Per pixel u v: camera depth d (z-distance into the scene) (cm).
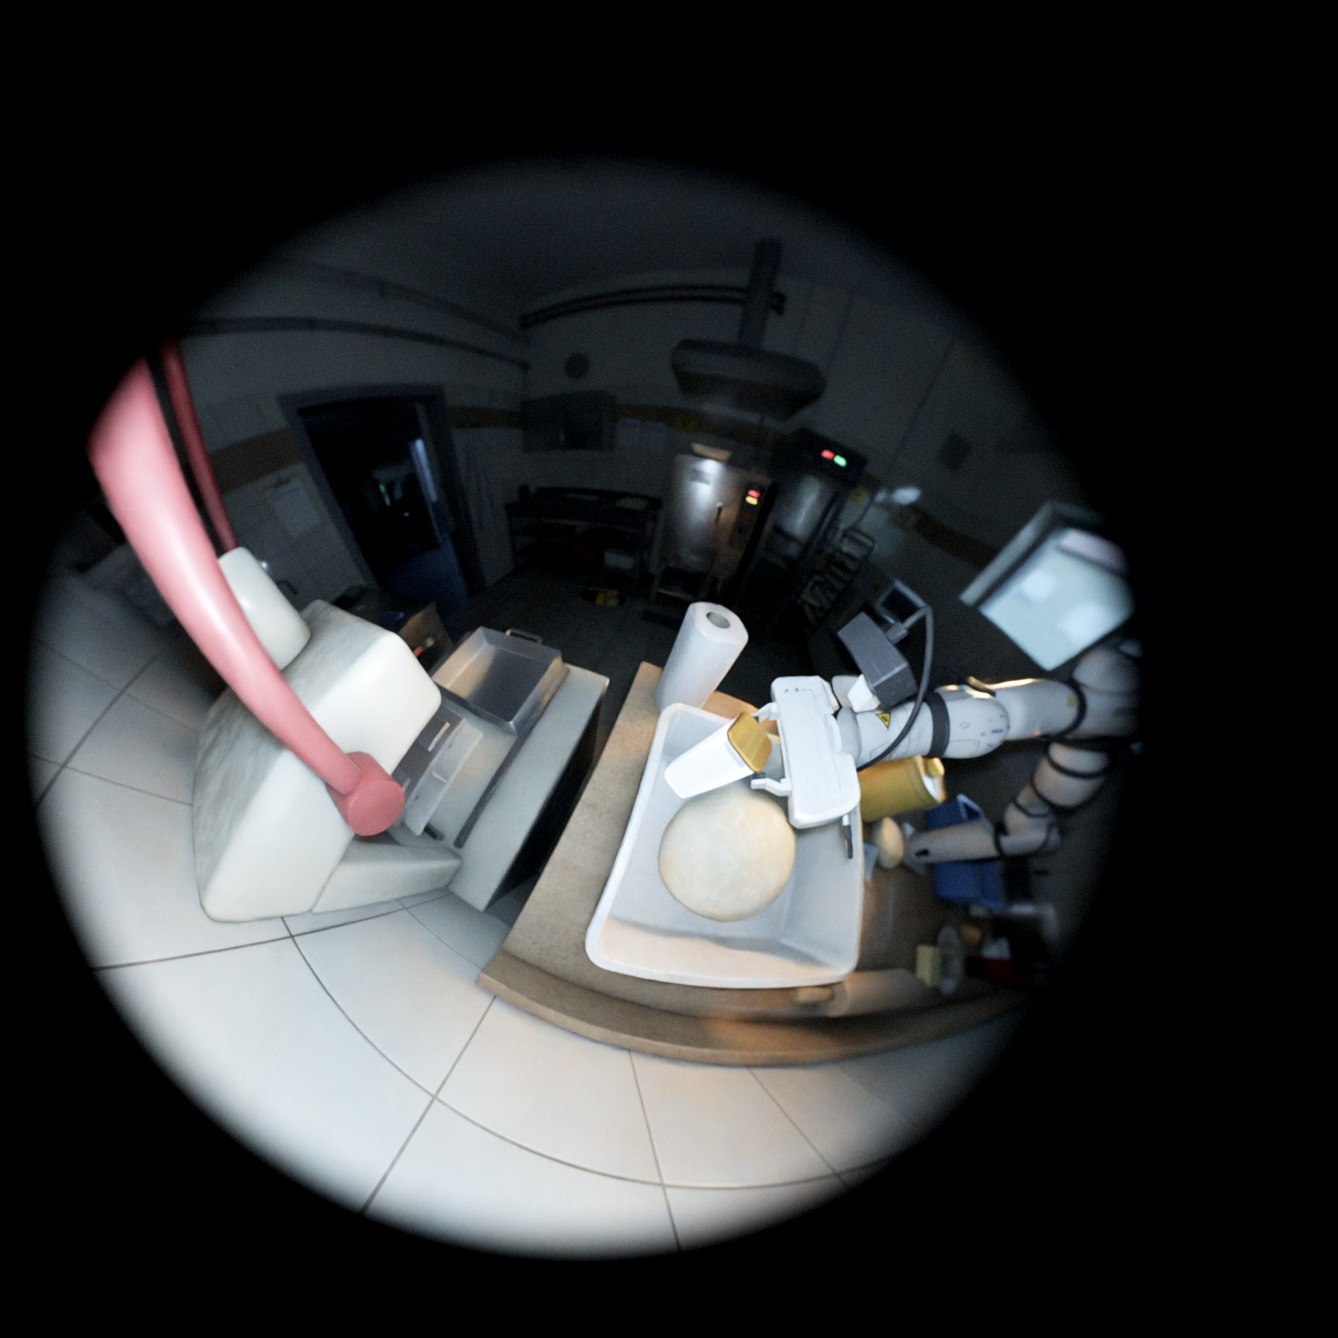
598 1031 12.0
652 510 171.3
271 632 11.1
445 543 368.5
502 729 57.3
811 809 15.1
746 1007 14.5
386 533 366.3
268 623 10.5
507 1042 8.8
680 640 37.3
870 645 9.5
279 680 5.9
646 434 133.0
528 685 65.0
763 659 183.2
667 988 19.3
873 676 9.0
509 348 71.2
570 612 209.2
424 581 268.4
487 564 221.0
